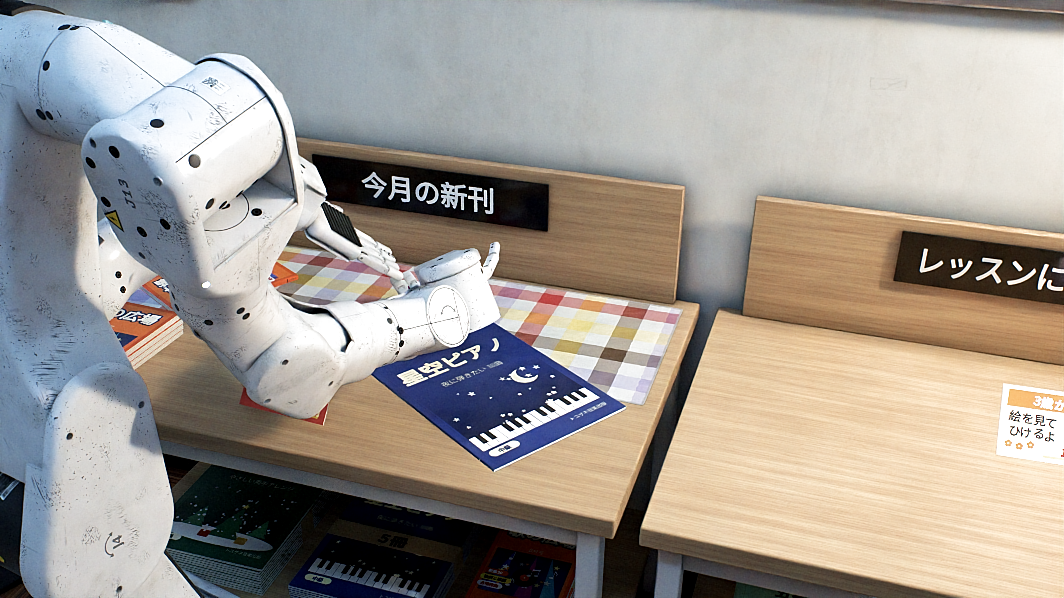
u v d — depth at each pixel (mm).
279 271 1782
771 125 1573
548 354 1568
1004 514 1255
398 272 1557
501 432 1382
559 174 1678
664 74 1590
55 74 817
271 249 913
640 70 1598
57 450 951
